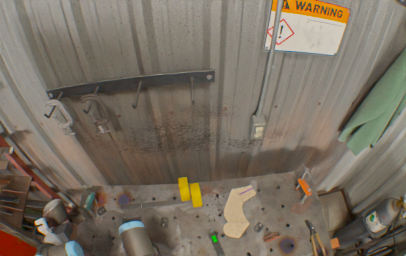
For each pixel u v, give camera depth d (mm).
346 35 701
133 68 754
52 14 524
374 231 1061
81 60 659
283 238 887
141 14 579
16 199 944
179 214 969
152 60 716
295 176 1095
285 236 892
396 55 748
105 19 593
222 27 652
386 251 1162
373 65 813
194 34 683
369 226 1084
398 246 1037
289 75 842
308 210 969
